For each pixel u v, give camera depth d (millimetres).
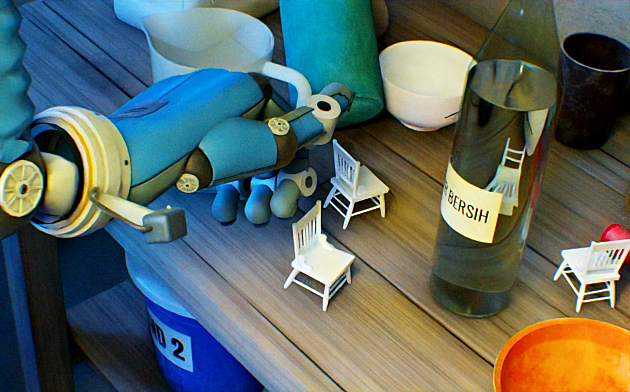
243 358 1011
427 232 1025
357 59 1076
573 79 1105
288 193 858
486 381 874
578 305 945
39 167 633
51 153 741
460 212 867
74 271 2033
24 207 625
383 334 909
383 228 1025
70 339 1592
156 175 713
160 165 714
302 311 923
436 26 1359
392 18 1366
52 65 1211
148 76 1209
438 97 1098
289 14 1105
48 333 1526
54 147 739
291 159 796
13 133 607
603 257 922
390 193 1070
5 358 1840
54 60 1220
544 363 840
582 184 1107
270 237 999
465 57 1175
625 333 830
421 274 976
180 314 1334
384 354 890
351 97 855
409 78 1203
